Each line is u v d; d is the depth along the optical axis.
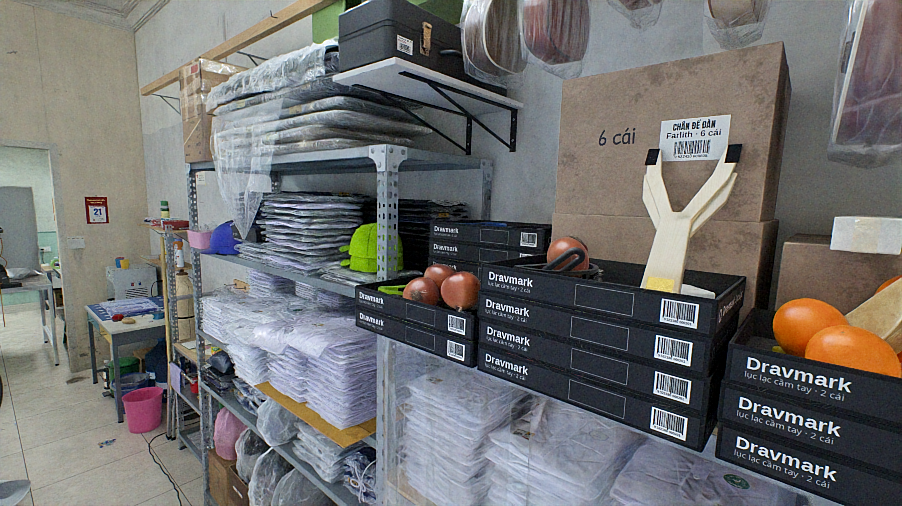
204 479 2.406
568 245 0.757
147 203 4.532
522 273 0.712
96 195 4.206
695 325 0.542
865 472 0.449
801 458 0.483
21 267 4.823
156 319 3.541
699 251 0.762
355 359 1.330
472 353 0.799
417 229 1.471
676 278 0.671
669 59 1.111
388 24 0.999
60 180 4.003
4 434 3.152
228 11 2.833
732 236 0.727
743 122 0.708
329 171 2.176
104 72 4.159
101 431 3.213
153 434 3.188
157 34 3.834
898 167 0.857
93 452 2.957
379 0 1.007
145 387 3.543
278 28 2.007
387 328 0.962
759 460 0.510
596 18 1.227
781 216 0.984
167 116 3.852
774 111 0.683
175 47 3.559
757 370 0.503
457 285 0.811
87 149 4.125
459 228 1.139
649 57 1.142
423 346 0.887
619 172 0.846
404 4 1.021
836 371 0.457
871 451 0.445
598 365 0.635
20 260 4.811
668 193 0.791
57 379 4.068
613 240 0.863
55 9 3.847
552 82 1.334
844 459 0.460
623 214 0.848
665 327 0.567
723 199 0.693
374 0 1.019
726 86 0.719
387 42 1.006
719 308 0.534
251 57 2.407
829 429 0.465
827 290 0.653
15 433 3.167
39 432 3.185
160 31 3.773
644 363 0.590
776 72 0.675
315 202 1.517
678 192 0.780
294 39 2.320
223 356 2.212
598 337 0.630
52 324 4.320
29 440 3.083
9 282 4.089
